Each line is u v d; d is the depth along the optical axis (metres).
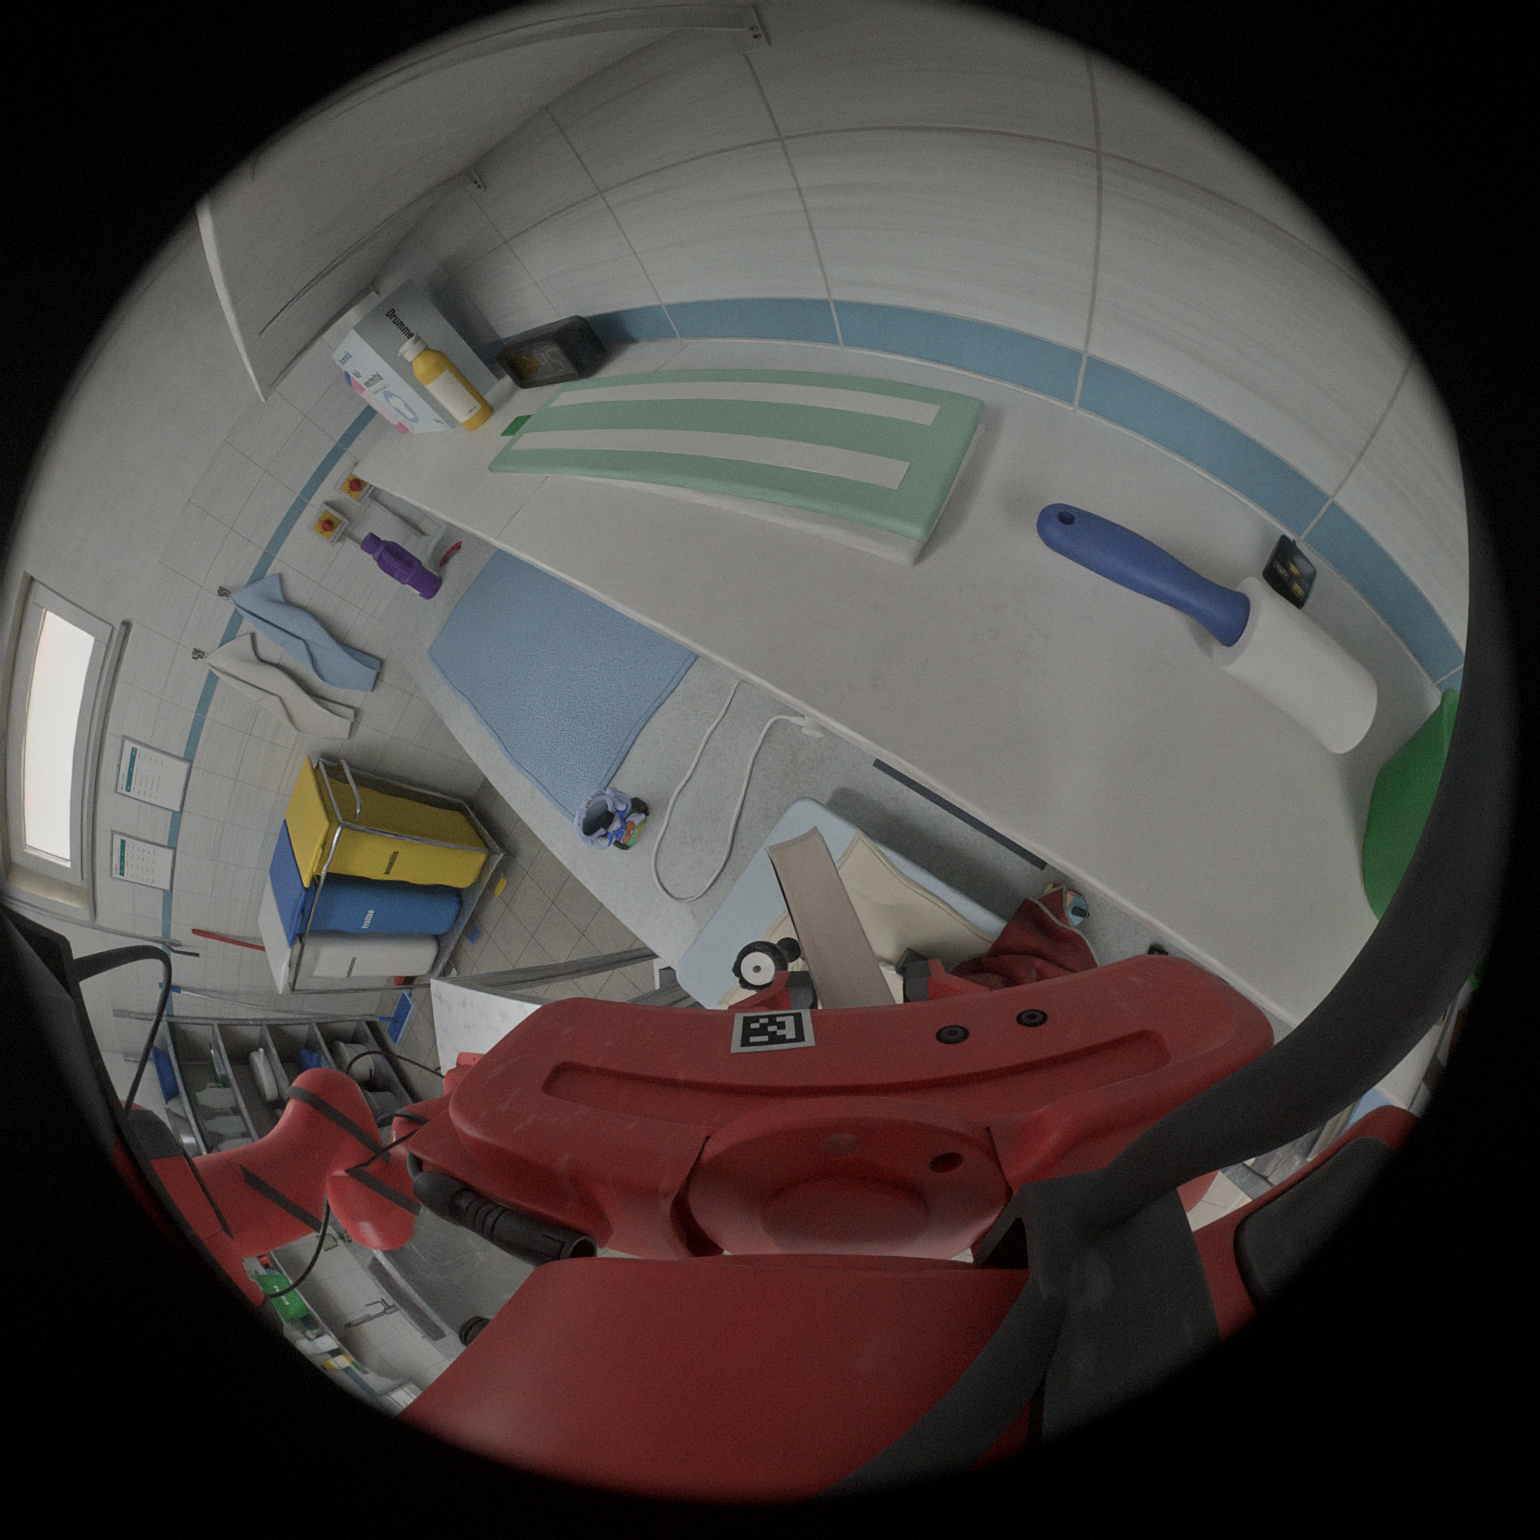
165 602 0.570
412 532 1.254
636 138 0.140
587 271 0.320
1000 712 0.199
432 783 1.855
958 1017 0.099
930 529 0.215
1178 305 0.104
